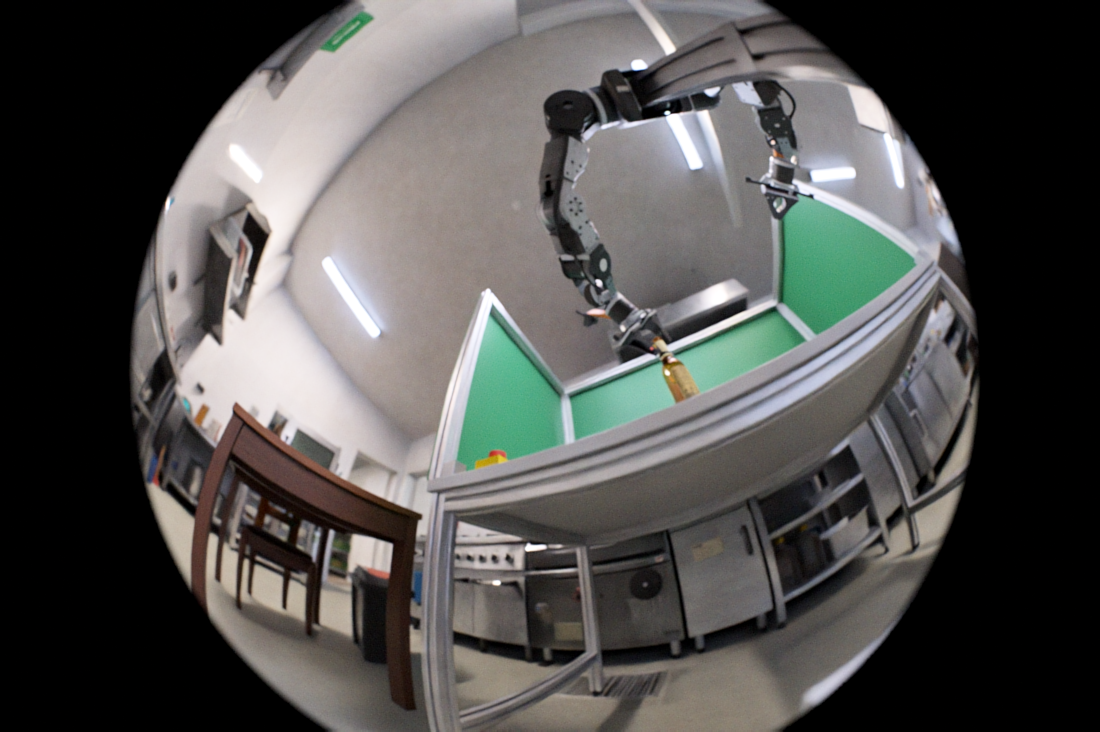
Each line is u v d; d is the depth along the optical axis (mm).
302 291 2376
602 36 868
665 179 1777
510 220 2086
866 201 1083
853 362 199
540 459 384
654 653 709
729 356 1141
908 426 410
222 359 1210
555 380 1425
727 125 1305
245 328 1604
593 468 353
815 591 477
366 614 545
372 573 742
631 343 514
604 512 627
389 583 524
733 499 720
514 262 2319
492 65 1120
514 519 598
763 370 282
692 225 1999
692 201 1862
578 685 497
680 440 313
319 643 295
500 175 1837
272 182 751
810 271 728
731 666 315
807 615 332
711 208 1870
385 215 1975
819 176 1224
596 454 355
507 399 939
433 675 178
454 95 1302
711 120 1189
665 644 793
